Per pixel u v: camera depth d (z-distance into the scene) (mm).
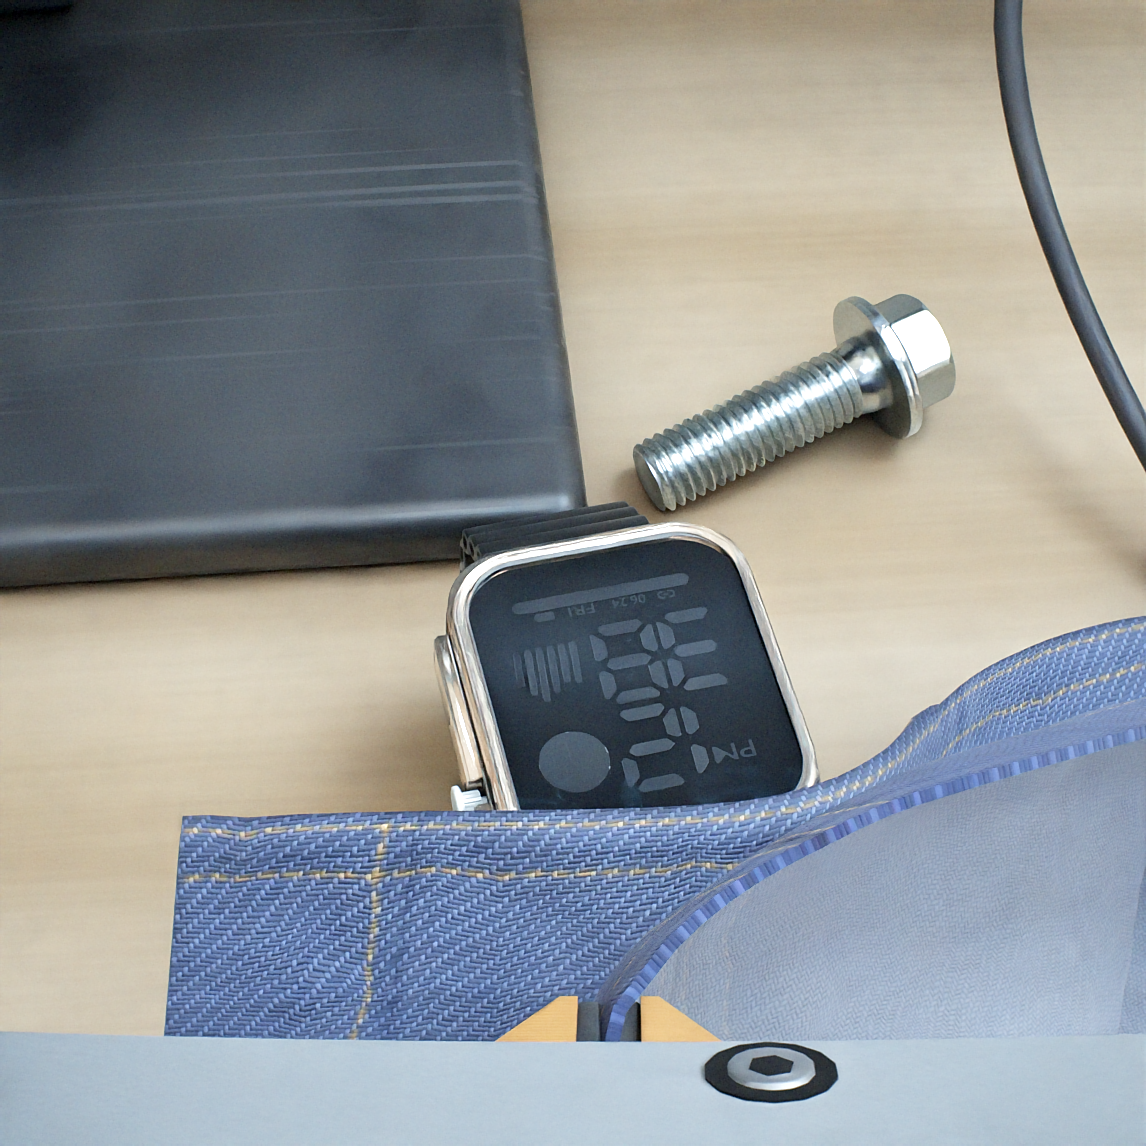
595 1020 195
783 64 419
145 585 344
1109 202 401
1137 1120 132
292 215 375
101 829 318
